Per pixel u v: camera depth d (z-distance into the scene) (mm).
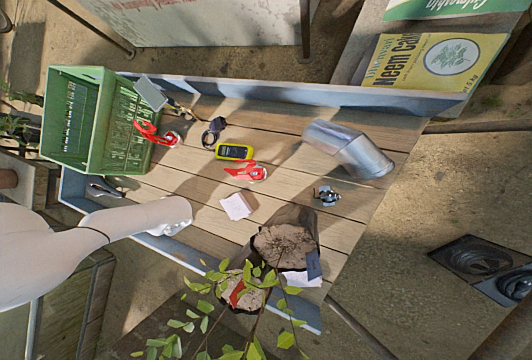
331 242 401
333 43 1028
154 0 1006
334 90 307
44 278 217
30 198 655
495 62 783
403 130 337
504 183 827
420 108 298
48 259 230
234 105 459
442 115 524
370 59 519
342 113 372
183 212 509
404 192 965
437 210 922
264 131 435
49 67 451
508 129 254
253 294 263
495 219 848
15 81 2431
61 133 523
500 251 711
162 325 1349
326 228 402
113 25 1334
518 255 656
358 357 1123
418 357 1009
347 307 1124
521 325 210
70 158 548
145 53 1552
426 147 918
